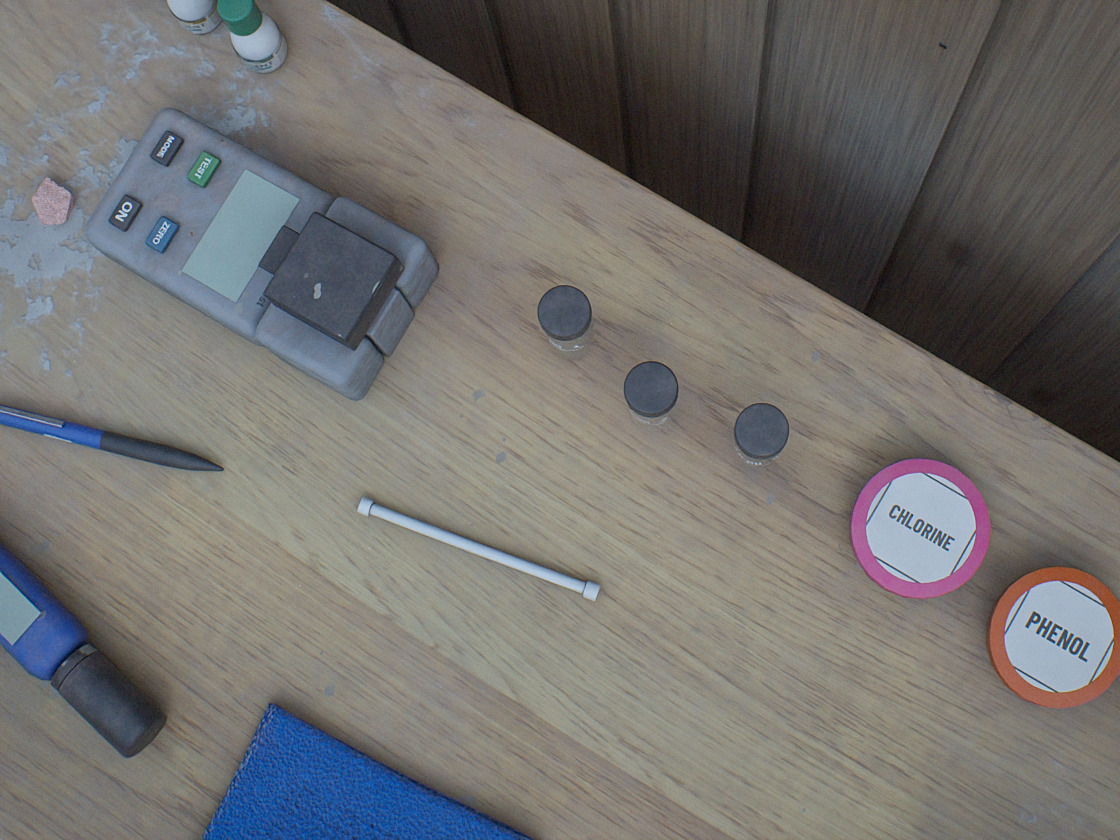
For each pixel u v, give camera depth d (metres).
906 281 1.159
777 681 0.813
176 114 0.883
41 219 0.898
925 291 1.151
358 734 0.811
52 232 0.904
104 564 0.843
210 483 0.856
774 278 0.882
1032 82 0.774
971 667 0.812
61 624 0.806
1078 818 0.784
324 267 0.808
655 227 0.894
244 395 0.871
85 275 0.895
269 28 0.897
